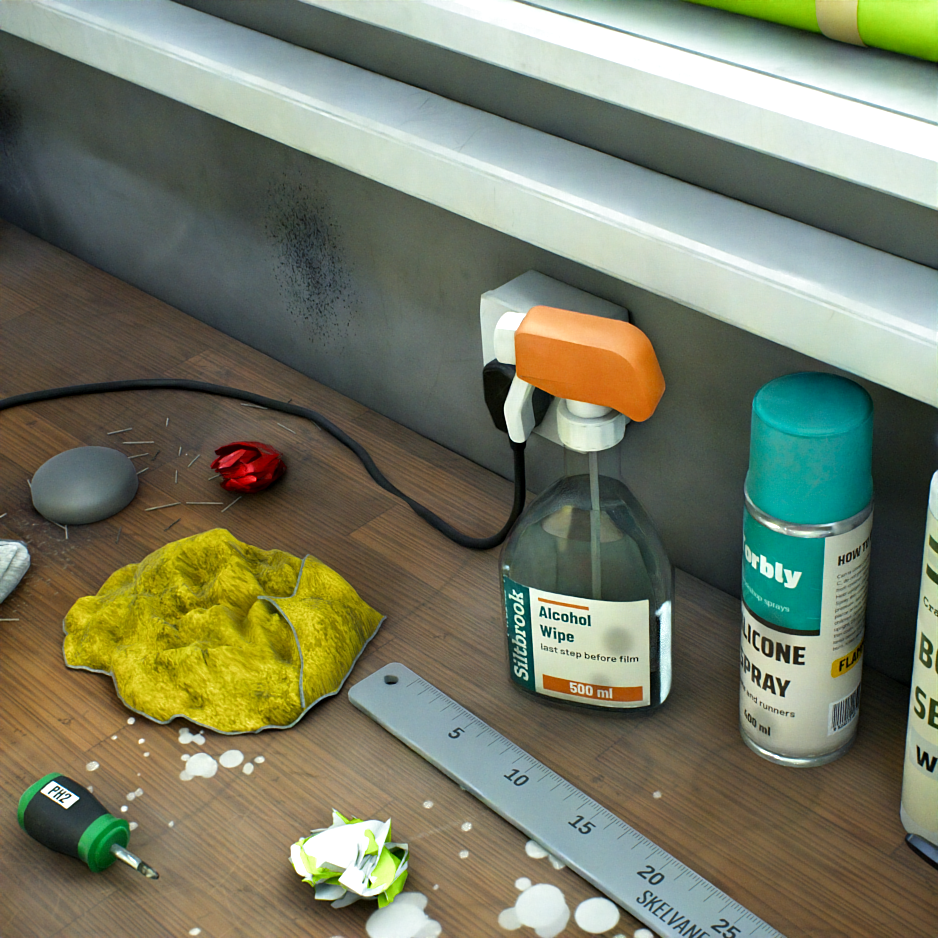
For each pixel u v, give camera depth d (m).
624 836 0.953
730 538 1.100
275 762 1.024
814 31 0.938
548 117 1.049
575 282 1.097
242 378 1.362
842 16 0.911
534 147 1.037
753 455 0.910
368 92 1.115
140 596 1.098
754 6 0.948
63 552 1.197
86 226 1.509
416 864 0.955
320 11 1.156
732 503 1.084
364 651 1.097
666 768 1.000
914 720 0.910
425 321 1.225
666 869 0.933
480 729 1.026
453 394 1.240
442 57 1.092
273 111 1.143
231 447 1.245
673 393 1.078
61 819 0.959
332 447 1.279
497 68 1.061
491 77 1.068
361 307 1.273
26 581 1.175
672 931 0.900
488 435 1.232
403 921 0.923
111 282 1.497
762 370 1.016
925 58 0.901
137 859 0.950
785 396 0.905
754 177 0.956
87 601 1.127
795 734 0.981
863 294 0.879
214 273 1.395
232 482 1.210
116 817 0.997
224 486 1.239
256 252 1.339
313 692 1.050
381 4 1.063
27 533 1.218
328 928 0.923
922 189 0.844
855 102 0.879
